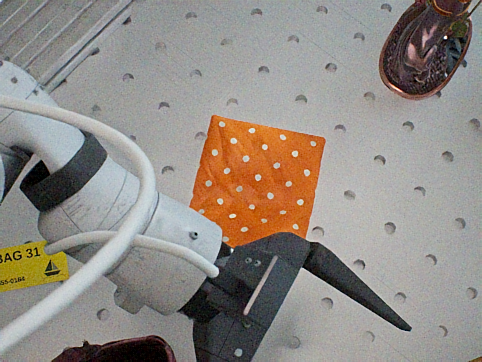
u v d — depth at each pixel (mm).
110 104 762
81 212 445
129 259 459
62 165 434
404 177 737
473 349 684
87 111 759
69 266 710
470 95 765
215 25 790
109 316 695
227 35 786
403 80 743
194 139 750
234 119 756
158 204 473
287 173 729
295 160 731
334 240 718
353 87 767
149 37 785
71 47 738
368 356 683
